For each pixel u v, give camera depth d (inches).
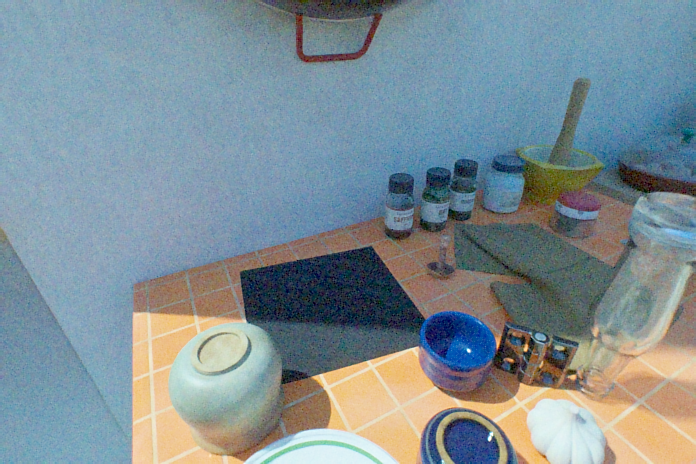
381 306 17.35
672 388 13.48
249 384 10.63
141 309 17.38
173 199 18.11
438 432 10.25
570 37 26.02
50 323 18.05
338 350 15.09
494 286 17.94
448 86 22.91
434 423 10.74
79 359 19.71
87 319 18.84
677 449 11.60
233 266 20.31
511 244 21.18
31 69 13.50
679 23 31.49
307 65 18.19
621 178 31.23
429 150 24.62
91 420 21.76
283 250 21.65
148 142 16.43
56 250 16.68
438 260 20.63
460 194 23.51
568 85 28.32
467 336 14.56
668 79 34.83
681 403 12.96
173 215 18.47
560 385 13.43
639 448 11.63
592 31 26.81
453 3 20.42
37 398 19.52
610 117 33.13
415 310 17.09
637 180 29.06
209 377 10.56
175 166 17.44
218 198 19.18
